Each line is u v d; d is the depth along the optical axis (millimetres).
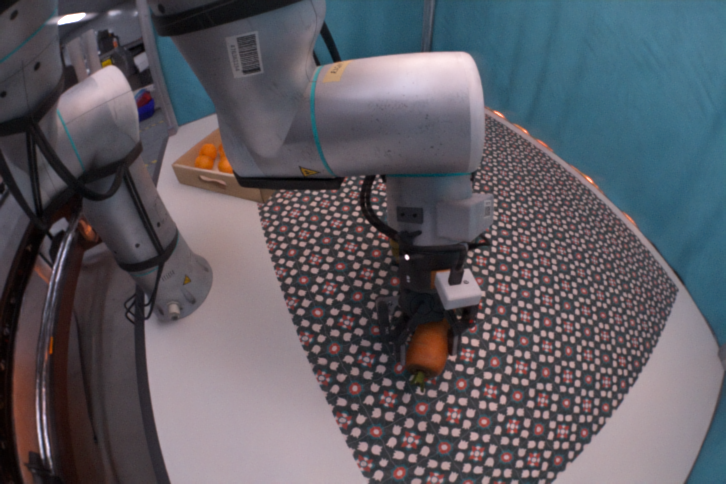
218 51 121
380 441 338
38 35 54
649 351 372
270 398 375
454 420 353
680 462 167
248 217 625
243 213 634
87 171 241
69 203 1199
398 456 322
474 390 381
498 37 849
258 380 393
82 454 662
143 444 831
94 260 1532
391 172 221
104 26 3479
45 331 608
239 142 208
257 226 606
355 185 695
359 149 196
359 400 378
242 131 187
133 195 290
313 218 619
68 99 168
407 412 365
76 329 1154
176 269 416
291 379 397
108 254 1573
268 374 400
